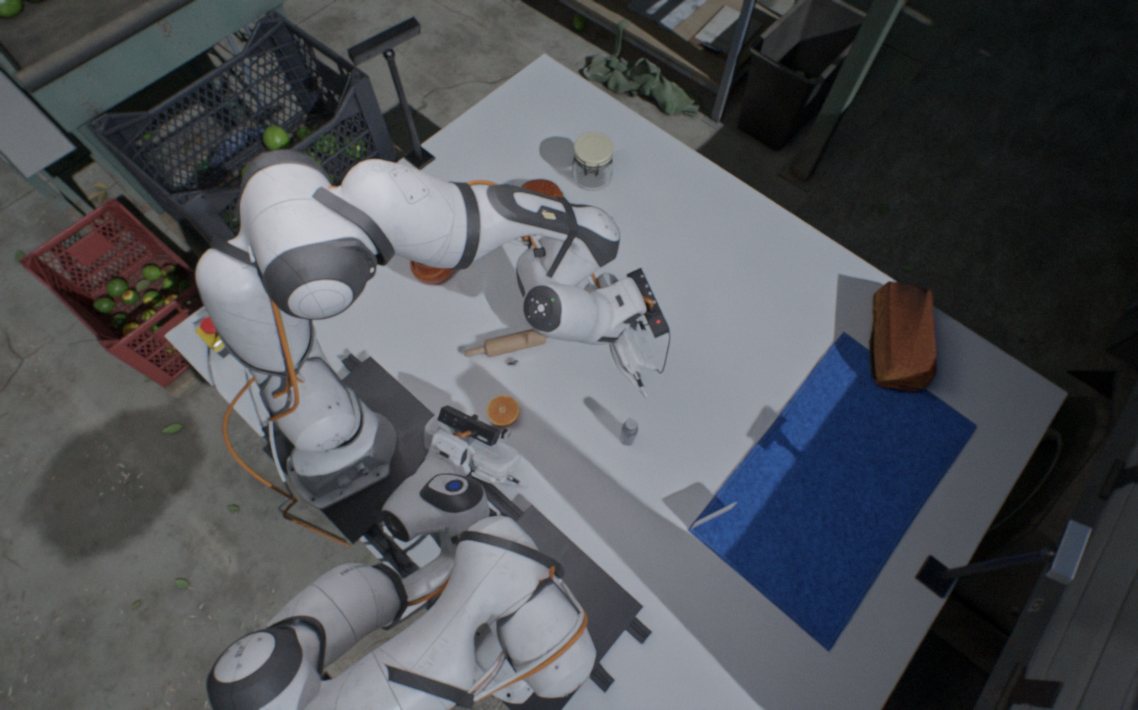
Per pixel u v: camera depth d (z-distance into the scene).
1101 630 1.013
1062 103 2.974
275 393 0.891
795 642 1.160
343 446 1.080
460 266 0.807
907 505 1.269
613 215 1.570
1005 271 2.557
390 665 0.713
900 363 1.309
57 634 1.910
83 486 2.103
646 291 1.042
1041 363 2.382
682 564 1.215
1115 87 3.029
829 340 1.432
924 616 1.184
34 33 1.546
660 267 1.506
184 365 2.202
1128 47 3.155
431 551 1.214
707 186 1.616
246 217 0.689
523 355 1.398
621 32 2.855
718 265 1.513
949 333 1.447
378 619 0.892
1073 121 2.925
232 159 1.686
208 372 1.364
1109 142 2.873
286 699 0.702
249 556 2.019
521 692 1.075
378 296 1.455
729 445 1.320
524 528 1.201
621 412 1.346
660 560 1.217
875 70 3.043
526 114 1.709
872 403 1.363
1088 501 1.303
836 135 2.856
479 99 2.902
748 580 1.201
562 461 1.297
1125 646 0.952
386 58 1.334
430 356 1.392
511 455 1.194
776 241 1.547
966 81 3.021
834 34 2.703
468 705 0.745
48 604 1.945
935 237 2.623
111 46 1.307
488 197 0.782
